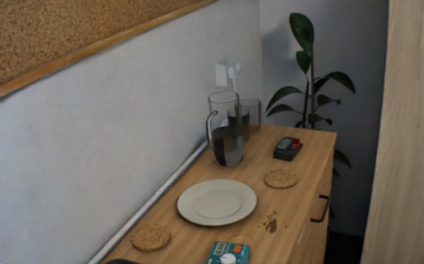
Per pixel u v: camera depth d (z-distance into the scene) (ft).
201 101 4.549
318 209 4.120
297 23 5.251
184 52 4.062
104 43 2.858
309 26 5.226
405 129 4.384
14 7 2.123
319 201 4.104
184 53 4.064
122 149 3.322
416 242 4.916
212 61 4.682
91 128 2.941
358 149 6.254
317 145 4.337
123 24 3.056
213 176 3.960
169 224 3.347
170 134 4.012
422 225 4.781
